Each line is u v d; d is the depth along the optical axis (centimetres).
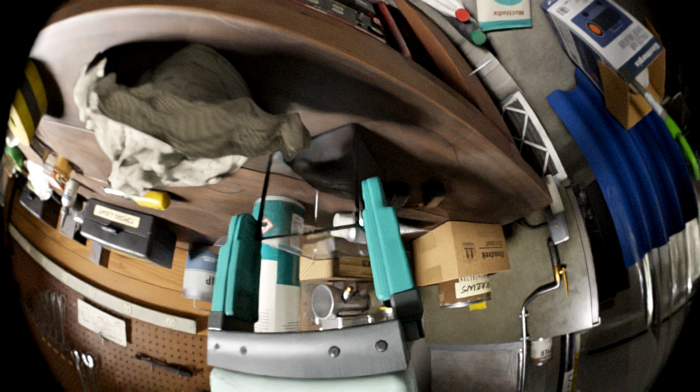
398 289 8.7
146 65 8.2
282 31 9.1
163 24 6.4
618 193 53.9
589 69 53.6
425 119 15.2
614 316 130.6
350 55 10.9
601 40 30.5
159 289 45.7
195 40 8.2
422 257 39.5
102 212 23.7
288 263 22.7
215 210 28.6
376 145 17.9
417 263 40.7
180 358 39.5
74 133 9.5
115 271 38.9
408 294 8.4
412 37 69.7
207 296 41.6
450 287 34.2
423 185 24.0
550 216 49.6
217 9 7.3
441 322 80.2
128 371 24.8
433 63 57.1
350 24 42.7
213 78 10.7
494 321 60.3
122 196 23.5
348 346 7.0
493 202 29.0
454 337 72.1
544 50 77.6
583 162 173.7
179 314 46.3
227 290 10.6
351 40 12.0
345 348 6.9
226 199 25.6
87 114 6.7
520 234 61.7
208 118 6.4
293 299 21.7
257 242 14.9
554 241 46.8
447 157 19.4
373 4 66.1
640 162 39.4
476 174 22.0
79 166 14.3
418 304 8.0
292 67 11.1
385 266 9.5
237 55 9.8
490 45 85.3
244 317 10.8
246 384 6.3
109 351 23.4
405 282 8.9
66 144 9.9
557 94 91.1
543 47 76.2
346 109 14.4
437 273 34.5
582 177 205.9
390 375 6.0
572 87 93.4
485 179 23.0
